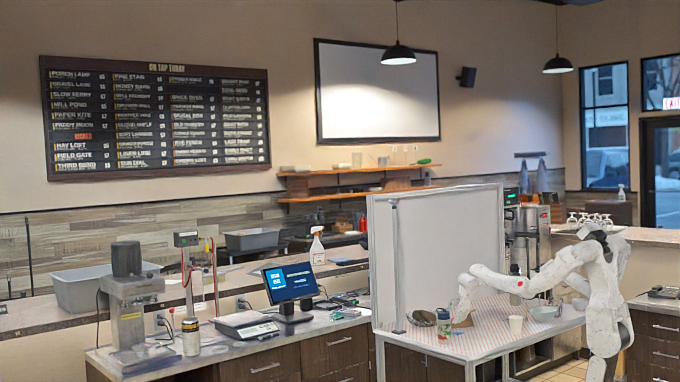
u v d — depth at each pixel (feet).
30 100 17.819
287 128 23.514
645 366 13.918
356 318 11.787
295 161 23.773
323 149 24.620
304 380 11.144
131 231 19.741
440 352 10.211
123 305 9.487
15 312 10.496
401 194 11.871
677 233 16.289
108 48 19.210
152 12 20.085
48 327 9.698
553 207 19.475
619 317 9.907
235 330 10.722
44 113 17.897
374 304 11.472
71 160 18.419
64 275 11.057
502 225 13.807
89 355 10.154
